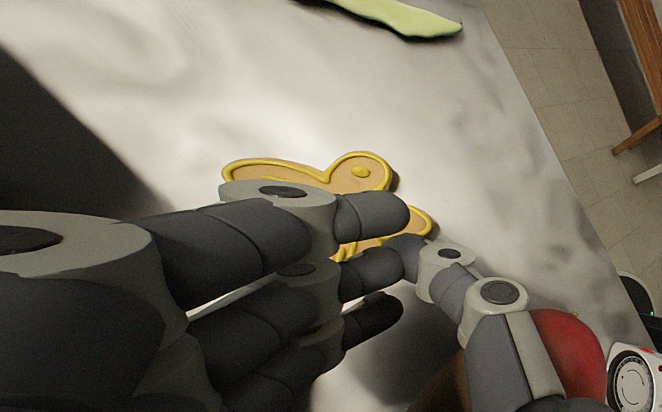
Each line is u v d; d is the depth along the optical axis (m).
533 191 0.216
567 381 0.123
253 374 0.073
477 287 0.103
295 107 0.131
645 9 1.101
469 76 0.188
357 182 0.137
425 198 0.165
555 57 1.283
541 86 1.216
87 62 0.097
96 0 0.099
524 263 0.205
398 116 0.159
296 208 0.066
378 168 0.143
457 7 0.187
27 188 0.088
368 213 0.085
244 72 0.121
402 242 0.114
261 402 0.071
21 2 0.090
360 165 0.137
